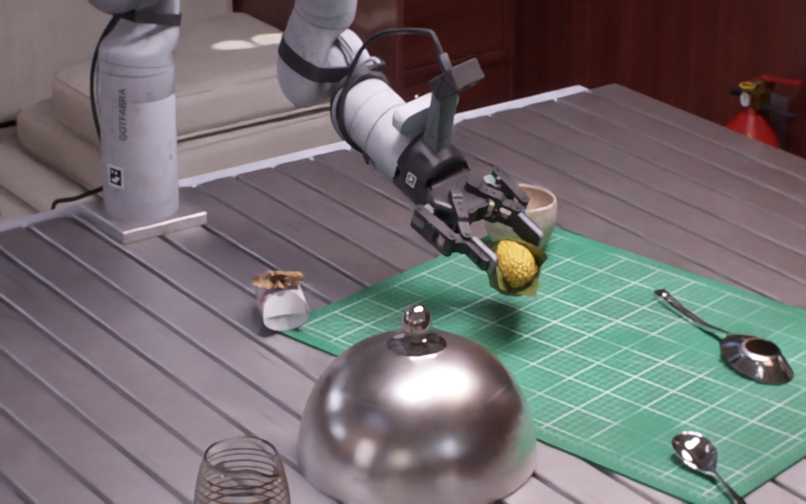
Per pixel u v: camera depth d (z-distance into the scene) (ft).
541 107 10.278
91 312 8.085
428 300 8.178
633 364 7.675
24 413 7.321
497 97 14.523
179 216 8.832
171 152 8.770
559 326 7.969
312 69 8.076
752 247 8.702
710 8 12.858
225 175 9.448
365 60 8.153
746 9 12.606
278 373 7.618
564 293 8.245
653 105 10.314
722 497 6.793
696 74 13.073
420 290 8.264
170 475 6.928
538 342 7.840
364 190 9.263
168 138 8.734
